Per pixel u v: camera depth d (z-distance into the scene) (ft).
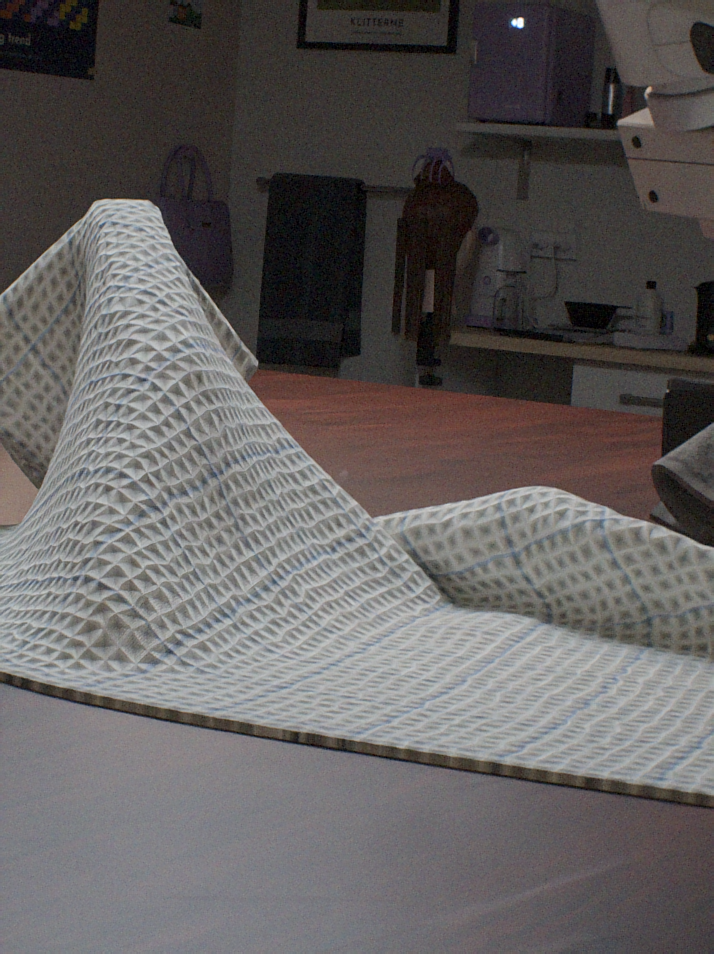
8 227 16.874
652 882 1.681
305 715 2.129
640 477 4.482
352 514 2.789
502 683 2.336
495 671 2.396
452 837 1.777
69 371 3.106
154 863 1.653
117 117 17.818
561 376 17.599
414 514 2.846
